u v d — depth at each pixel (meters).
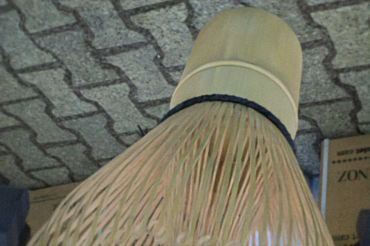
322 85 1.943
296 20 1.761
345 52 1.828
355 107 2.005
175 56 1.927
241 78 0.174
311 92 1.972
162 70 1.984
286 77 0.186
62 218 0.118
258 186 0.158
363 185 1.993
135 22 1.841
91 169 2.442
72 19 1.860
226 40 0.191
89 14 1.837
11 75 2.084
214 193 0.183
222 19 0.204
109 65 1.994
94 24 1.865
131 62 1.969
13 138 2.353
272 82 0.179
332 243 0.126
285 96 0.180
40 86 2.107
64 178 2.516
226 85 0.171
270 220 0.174
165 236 0.108
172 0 1.766
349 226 1.942
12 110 2.225
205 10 1.775
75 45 1.941
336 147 2.104
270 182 0.163
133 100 2.108
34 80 2.088
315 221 0.127
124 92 2.079
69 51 1.964
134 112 2.151
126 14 1.825
